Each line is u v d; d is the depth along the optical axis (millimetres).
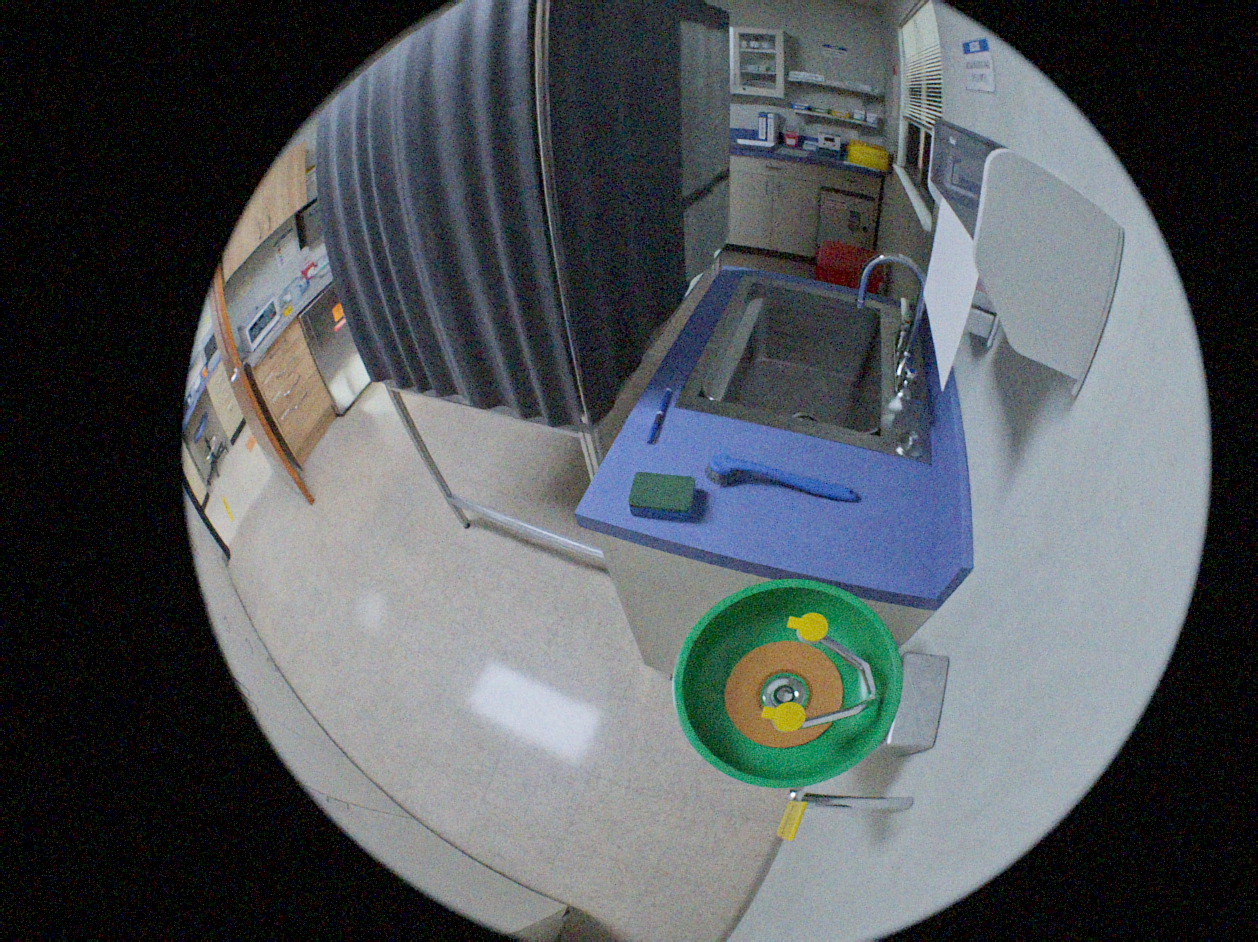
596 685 1372
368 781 830
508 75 422
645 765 1186
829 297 1181
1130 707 102
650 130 806
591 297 798
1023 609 360
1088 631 219
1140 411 198
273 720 510
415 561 1653
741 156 2709
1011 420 508
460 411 2252
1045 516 367
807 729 533
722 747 517
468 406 1108
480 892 492
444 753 1121
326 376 2022
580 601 1581
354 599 1491
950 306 413
